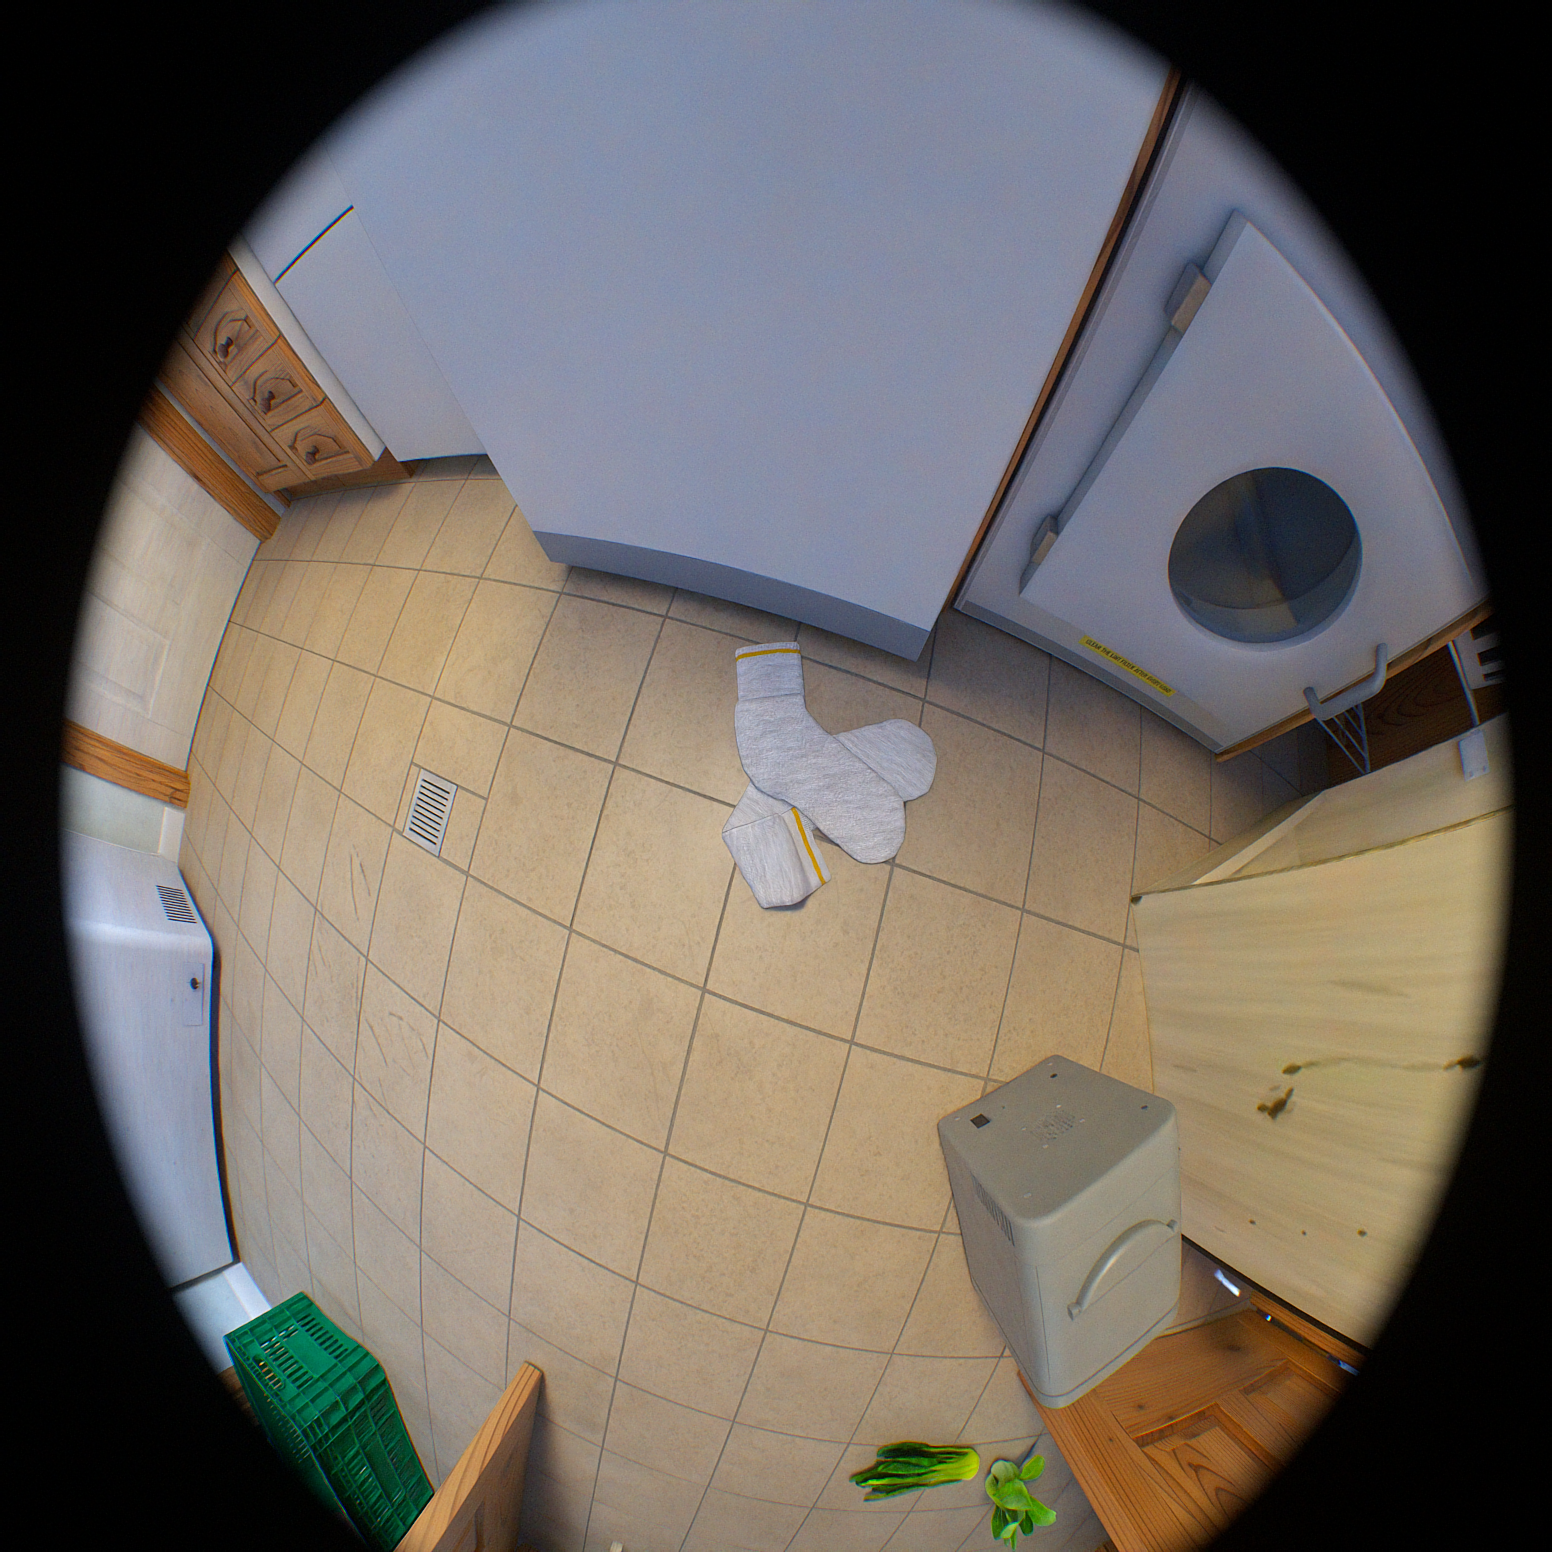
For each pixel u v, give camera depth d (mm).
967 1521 376
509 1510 294
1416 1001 115
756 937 582
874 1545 372
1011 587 557
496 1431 301
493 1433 295
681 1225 517
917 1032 562
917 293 203
